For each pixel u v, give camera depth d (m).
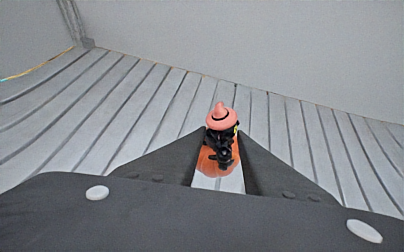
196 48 0.635
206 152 0.206
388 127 0.664
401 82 0.595
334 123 0.632
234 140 0.215
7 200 0.055
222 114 0.169
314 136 0.574
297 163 0.496
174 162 0.099
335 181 0.478
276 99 0.666
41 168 0.391
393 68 0.573
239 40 0.594
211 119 0.175
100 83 0.572
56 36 0.610
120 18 0.616
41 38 0.572
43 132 0.442
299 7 0.511
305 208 0.061
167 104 0.561
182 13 0.574
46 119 0.458
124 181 0.065
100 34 0.664
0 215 0.050
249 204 0.060
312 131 0.587
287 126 0.594
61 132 0.441
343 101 0.661
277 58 0.609
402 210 0.460
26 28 0.540
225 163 0.191
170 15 0.583
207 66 0.669
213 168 0.208
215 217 0.053
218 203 0.059
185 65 0.682
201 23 0.582
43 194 0.056
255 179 0.094
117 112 0.517
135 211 0.053
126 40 0.661
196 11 0.563
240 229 0.050
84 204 0.053
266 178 0.092
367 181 0.495
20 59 0.538
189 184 0.106
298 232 0.051
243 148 0.142
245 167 0.124
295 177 0.097
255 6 0.528
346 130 0.618
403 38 0.529
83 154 0.417
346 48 0.554
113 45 0.683
